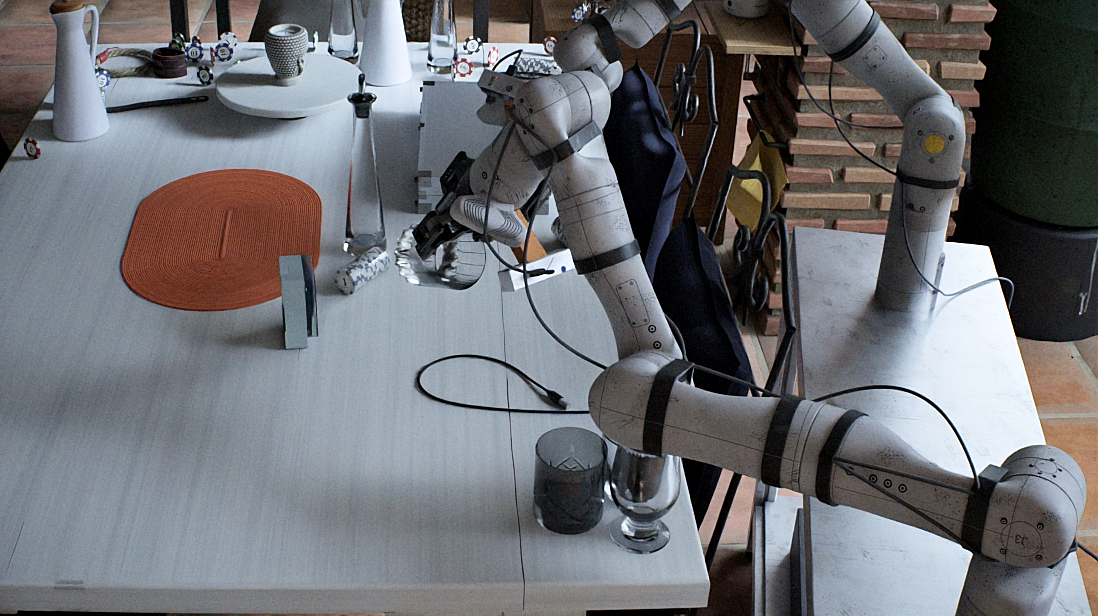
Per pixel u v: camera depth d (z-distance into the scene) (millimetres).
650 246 2397
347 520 1587
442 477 1662
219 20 4258
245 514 1585
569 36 1914
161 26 5039
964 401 1948
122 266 2038
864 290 2200
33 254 2063
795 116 3111
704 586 1533
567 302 2014
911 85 2038
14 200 2208
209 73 2613
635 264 1465
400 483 1648
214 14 5160
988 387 1981
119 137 2422
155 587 1478
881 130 3156
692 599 1542
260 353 1866
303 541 1552
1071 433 3116
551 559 1548
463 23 5161
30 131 2433
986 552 1288
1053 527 1237
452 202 1661
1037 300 3408
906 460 1306
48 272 2020
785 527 2571
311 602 1503
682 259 2063
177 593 1484
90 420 1719
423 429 1741
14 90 4508
